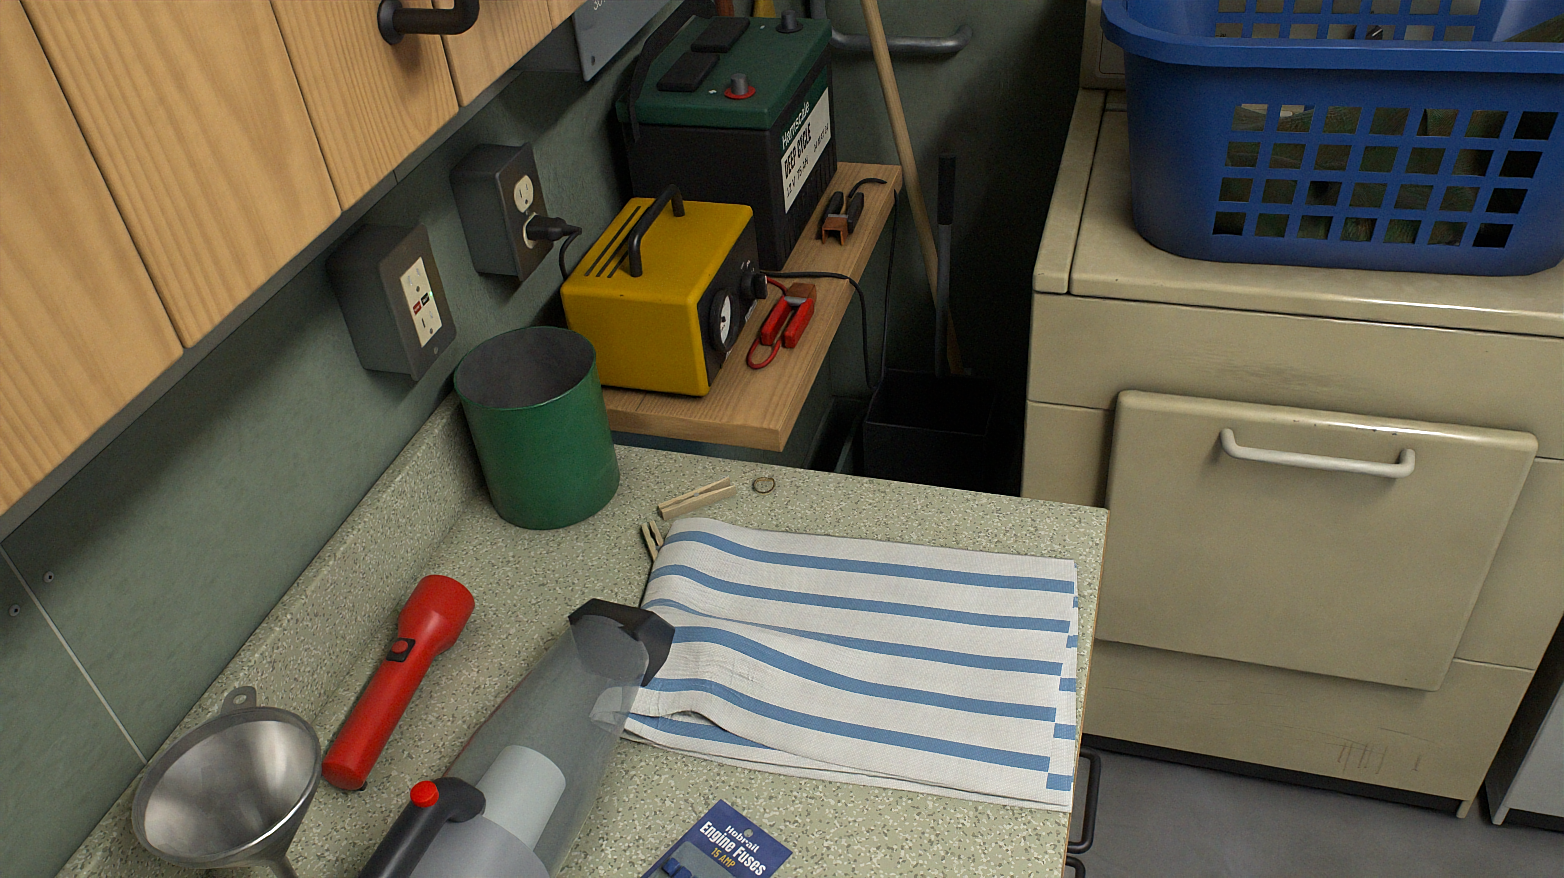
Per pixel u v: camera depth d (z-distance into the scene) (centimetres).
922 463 204.1
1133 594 163.6
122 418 76.9
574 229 112.8
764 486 114.6
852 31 209.5
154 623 81.5
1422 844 178.6
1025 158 215.1
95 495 75.4
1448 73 116.4
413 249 96.3
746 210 124.2
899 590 101.9
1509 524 143.7
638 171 134.5
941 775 87.0
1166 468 148.8
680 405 119.6
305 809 73.3
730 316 120.6
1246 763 185.3
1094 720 187.2
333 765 87.9
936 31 205.3
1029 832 83.7
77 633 75.3
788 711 92.7
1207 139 127.5
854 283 136.0
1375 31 162.4
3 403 32.6
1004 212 223.0
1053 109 208.0
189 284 38.5
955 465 202.3
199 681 86.3
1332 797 186.0
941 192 191.6
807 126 140.2
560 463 107.7
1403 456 136.7
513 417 103.7
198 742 78.1
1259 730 178.1
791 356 124.7
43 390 33.7
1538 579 147.4
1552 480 138.4
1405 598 150.8
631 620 91.9
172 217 37.5
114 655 78.4
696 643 96.3
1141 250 142.1
